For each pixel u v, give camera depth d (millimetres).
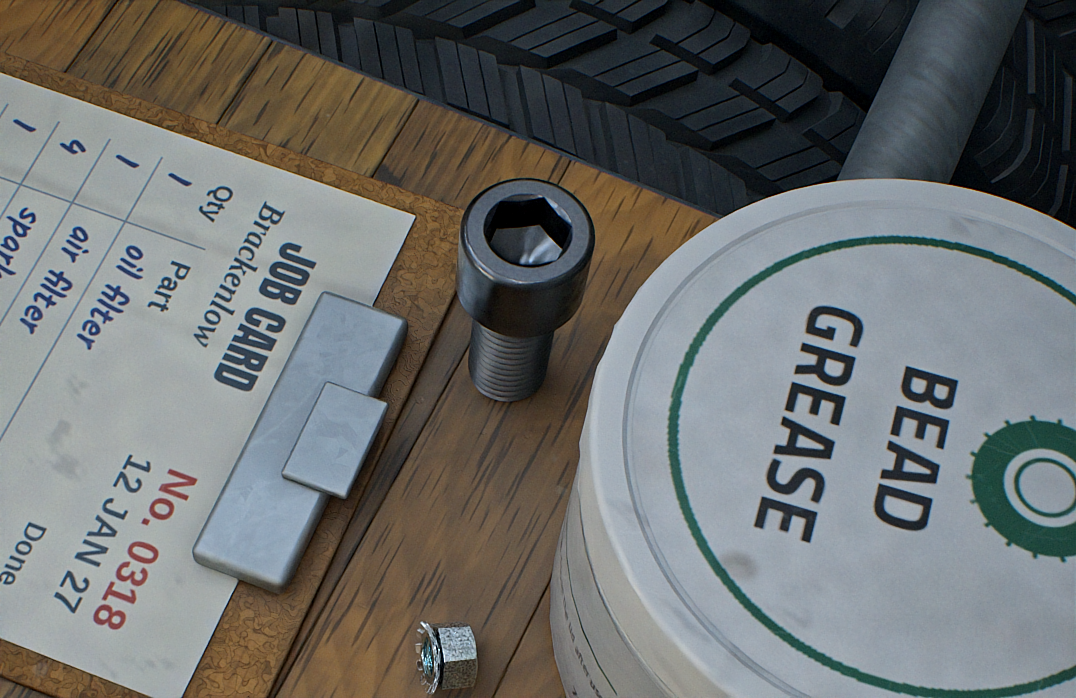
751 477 302
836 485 302
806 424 307
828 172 671
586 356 411
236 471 382
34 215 417
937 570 296
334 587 384
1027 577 296
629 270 421
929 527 300
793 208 326
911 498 302
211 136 430
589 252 351
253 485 381
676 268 320
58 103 431
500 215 360
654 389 309
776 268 321
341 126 436
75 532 382
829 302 318
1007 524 300
